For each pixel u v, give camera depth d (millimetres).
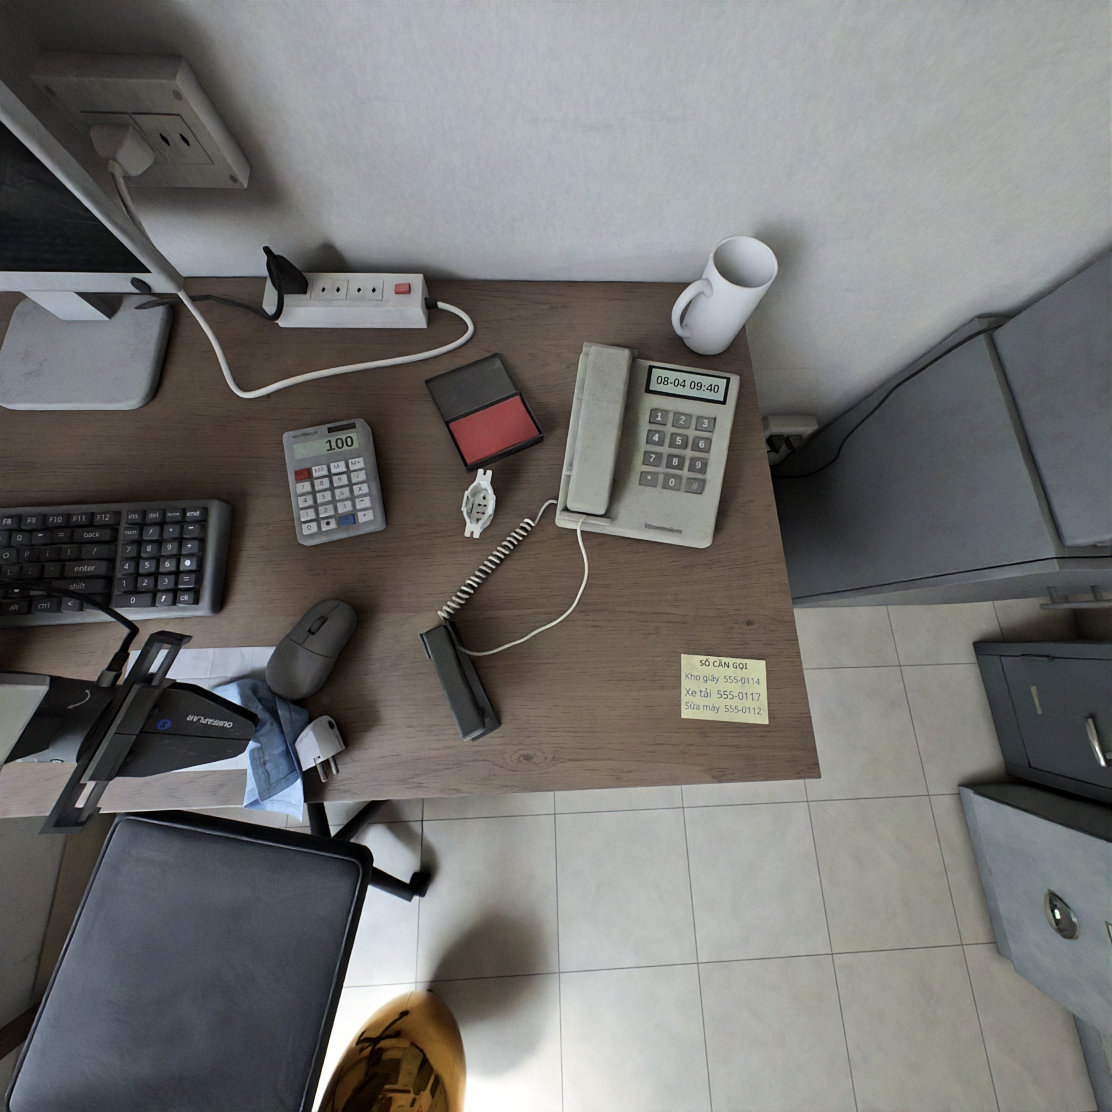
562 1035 920
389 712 371
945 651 1165
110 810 344
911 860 1033
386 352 460
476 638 389
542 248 457
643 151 368
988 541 536
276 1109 522
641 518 395
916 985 970
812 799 1058
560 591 404
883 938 990
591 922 974
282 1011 544
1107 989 783
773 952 974
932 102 339
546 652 389
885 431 691
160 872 569
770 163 380
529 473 432
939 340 622
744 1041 931
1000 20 294
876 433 709
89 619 367
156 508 387
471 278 492
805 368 680
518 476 431
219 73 310
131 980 539
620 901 986
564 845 1010
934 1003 963
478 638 390
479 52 303
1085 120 355
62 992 540
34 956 827
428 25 289
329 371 444
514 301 484
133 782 349
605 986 945
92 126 312
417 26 289
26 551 369
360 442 413
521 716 375
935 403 604
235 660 376
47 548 370
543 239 446
